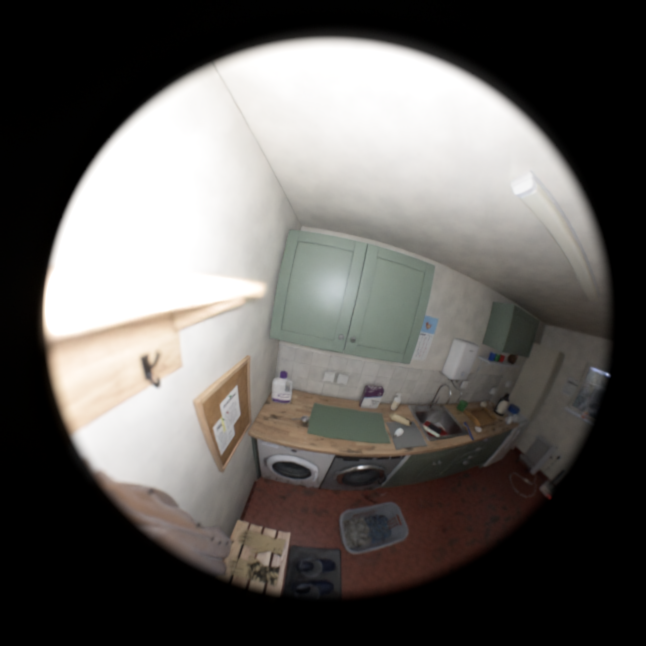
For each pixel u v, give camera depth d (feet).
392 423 3.689
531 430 3.160
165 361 0.767
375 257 2.908
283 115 0.653
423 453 2.890
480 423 3.335
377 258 2.936
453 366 3.874
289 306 3.130
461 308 4.076
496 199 0.887
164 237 0.620
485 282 3.652
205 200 0.830
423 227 2.343
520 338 3.235
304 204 2.554
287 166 1.452
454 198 1.274
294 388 4.569
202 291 0.377
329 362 4.390
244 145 0.851
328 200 2.295
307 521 2.176
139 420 0.490
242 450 2.319
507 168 0.481
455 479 3.272
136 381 0.500
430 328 4.200
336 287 3.052
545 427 2.463
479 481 2.775
